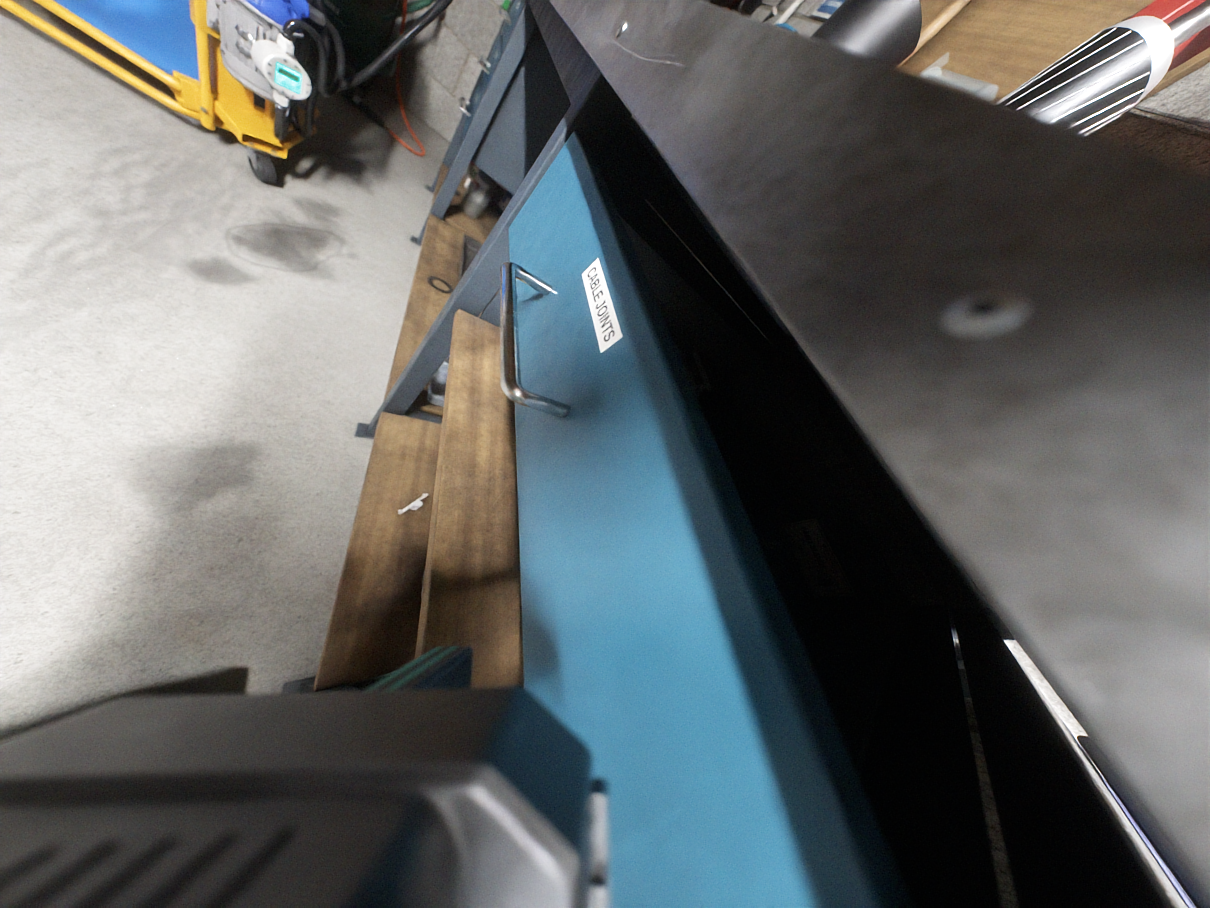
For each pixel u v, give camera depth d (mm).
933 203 52
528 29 803
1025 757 143
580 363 179
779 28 87
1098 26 470
